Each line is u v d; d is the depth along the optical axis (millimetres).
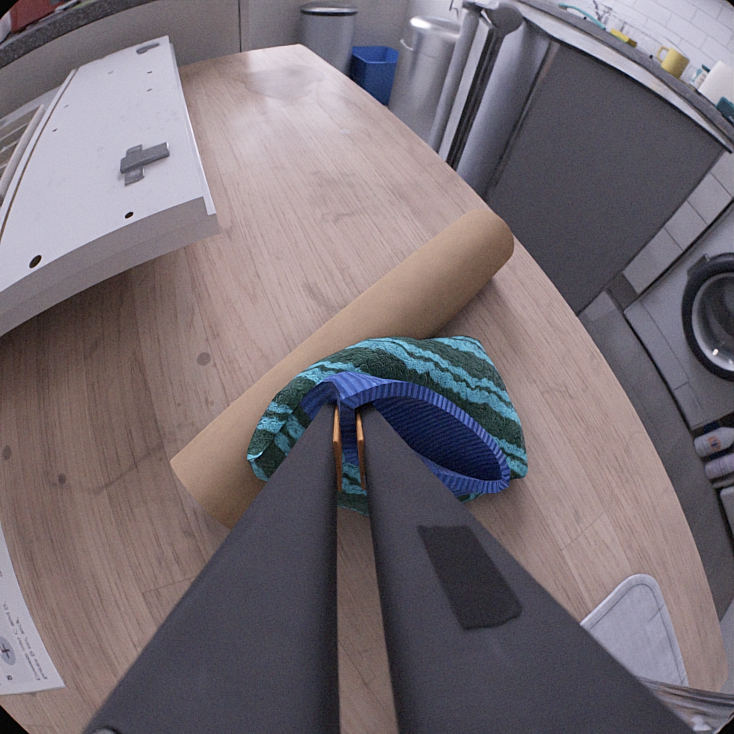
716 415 951
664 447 1052
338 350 154
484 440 115
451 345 173
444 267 184
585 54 339
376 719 118
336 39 1280
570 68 381
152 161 164
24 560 117
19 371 164
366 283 226
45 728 64
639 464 197
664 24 721
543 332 230
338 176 271
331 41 1284
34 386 163
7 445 143
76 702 86
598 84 389
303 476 61
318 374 136
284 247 231
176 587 136
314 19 1166
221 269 217
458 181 291
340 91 352
